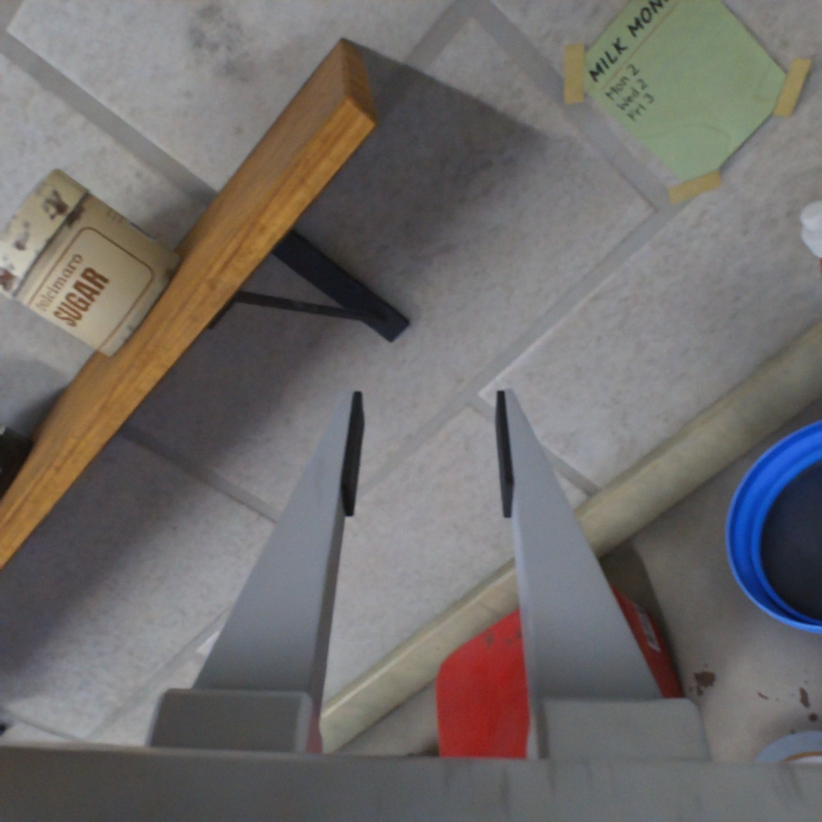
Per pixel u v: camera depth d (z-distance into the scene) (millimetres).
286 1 477
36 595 757
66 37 479
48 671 824
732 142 545
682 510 694
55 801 93
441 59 504
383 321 594
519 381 653
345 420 175
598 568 138
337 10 482
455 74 510
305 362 628
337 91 349
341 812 90
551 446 695
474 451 693
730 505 656
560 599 134
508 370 646
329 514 152
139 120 511
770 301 626
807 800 89
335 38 491
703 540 658
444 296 603
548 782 92
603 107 525
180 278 418
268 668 126
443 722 665
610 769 93
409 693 834
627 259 597
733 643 581
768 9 498
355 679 868
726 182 566
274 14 481
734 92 524
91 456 417
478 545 762
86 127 512
